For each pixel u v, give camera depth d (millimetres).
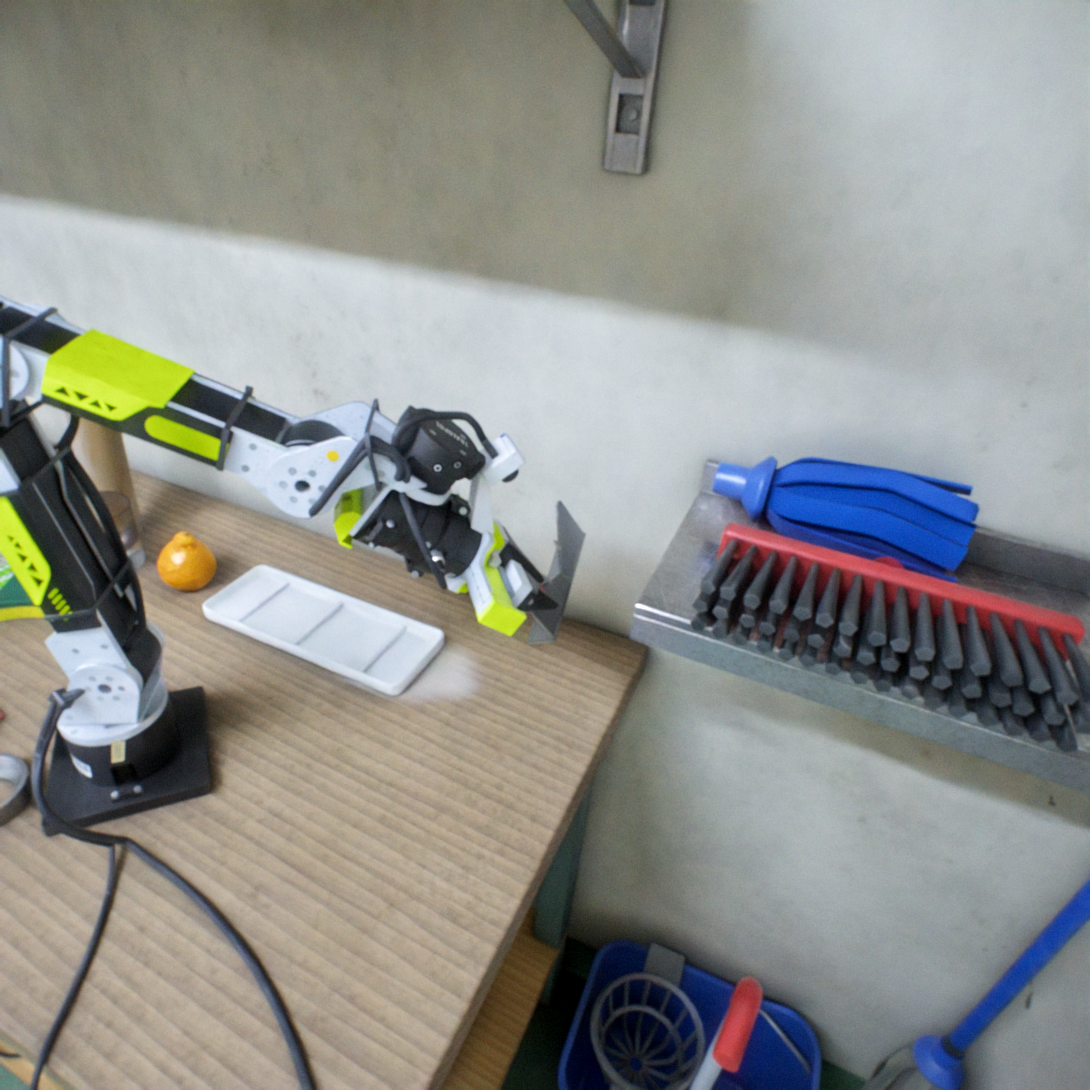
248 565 1003
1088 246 545
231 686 809
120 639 615
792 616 552
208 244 910
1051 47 500
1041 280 568
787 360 682
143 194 915
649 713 986
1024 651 504
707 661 596
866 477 626
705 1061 700
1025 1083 824
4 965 547
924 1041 949
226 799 686
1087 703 467
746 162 616
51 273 1064
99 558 596
